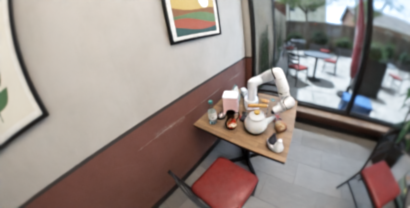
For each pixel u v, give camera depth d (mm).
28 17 181
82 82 462
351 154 911
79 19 380
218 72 1361
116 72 593
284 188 961
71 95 426
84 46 435
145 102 769
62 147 394
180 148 1116
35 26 223
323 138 1305
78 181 447
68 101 417
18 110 207
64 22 329
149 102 792
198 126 1033
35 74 272
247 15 1539
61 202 331
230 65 1546
